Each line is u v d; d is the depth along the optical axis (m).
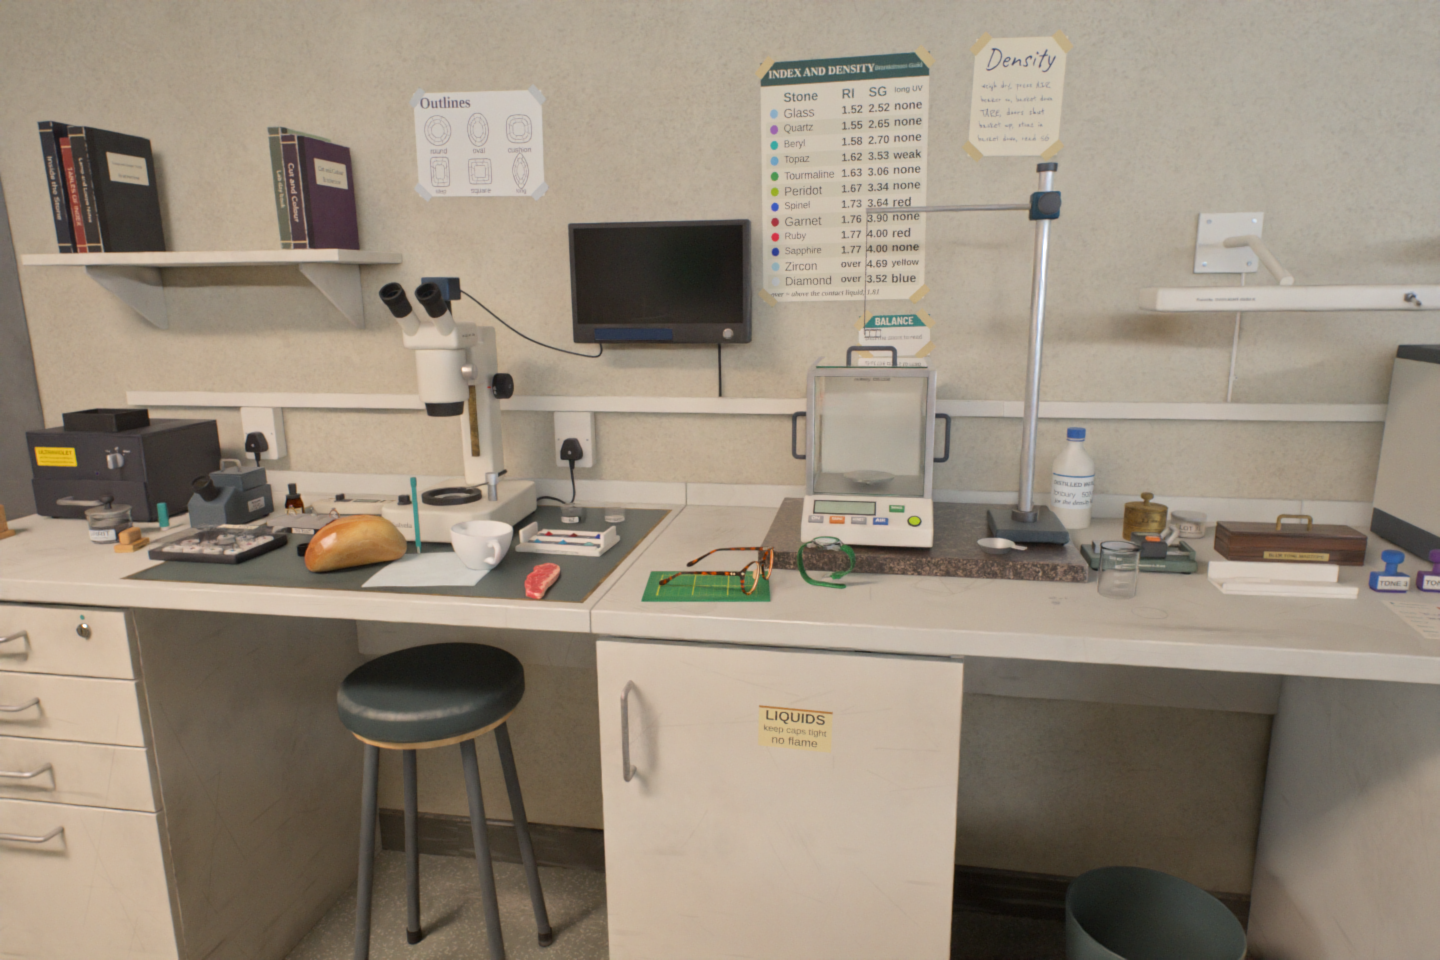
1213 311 1.305
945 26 1.583
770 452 1.801
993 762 1.858
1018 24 1.562
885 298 1.697
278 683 1.771
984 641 1.159
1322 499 1.639
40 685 1.467
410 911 1.827
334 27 1.774
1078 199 1.604
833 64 1.626
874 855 1.267
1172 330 1.622
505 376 1.705
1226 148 1.546
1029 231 1.629
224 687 1.626
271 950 1.776
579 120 1.729
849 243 1.687
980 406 1.689
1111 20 1.536
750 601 1.274
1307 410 1.591
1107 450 1.686
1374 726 1.376
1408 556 1.448
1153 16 1.524
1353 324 1.569
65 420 1.750
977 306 1.672
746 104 1.669
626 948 1.375
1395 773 1.318
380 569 1.441
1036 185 1.611
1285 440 1.628
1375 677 1.083
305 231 1.664
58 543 1.613
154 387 2.020
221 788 1.627
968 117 1.607
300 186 1.647
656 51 1.677
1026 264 1.642
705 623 1.222
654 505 1.838
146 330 1.992
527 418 1.878
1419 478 1.428
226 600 1.352
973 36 1.578
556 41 1.705
